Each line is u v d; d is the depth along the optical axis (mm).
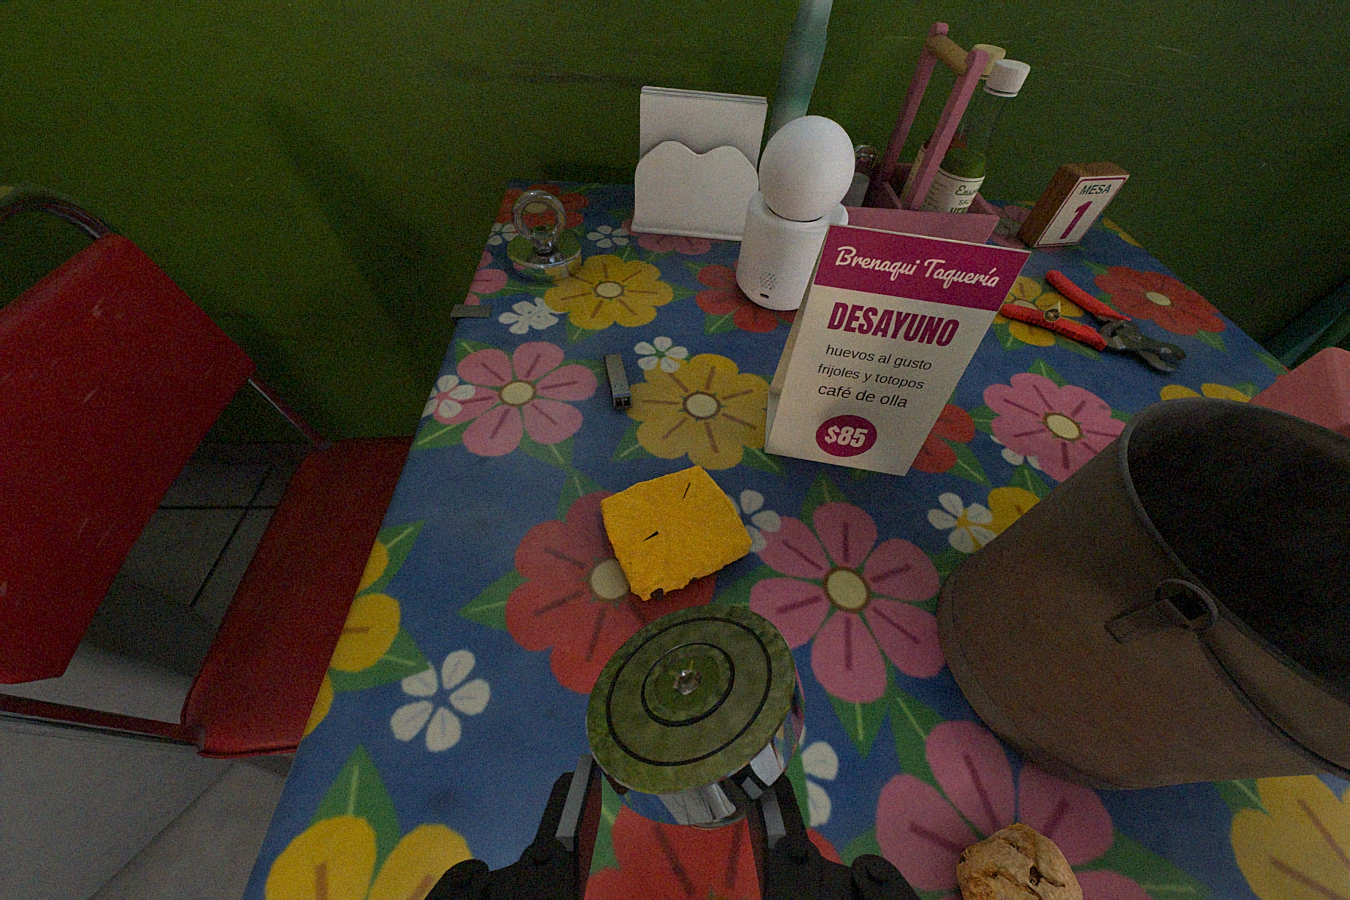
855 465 359
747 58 605
